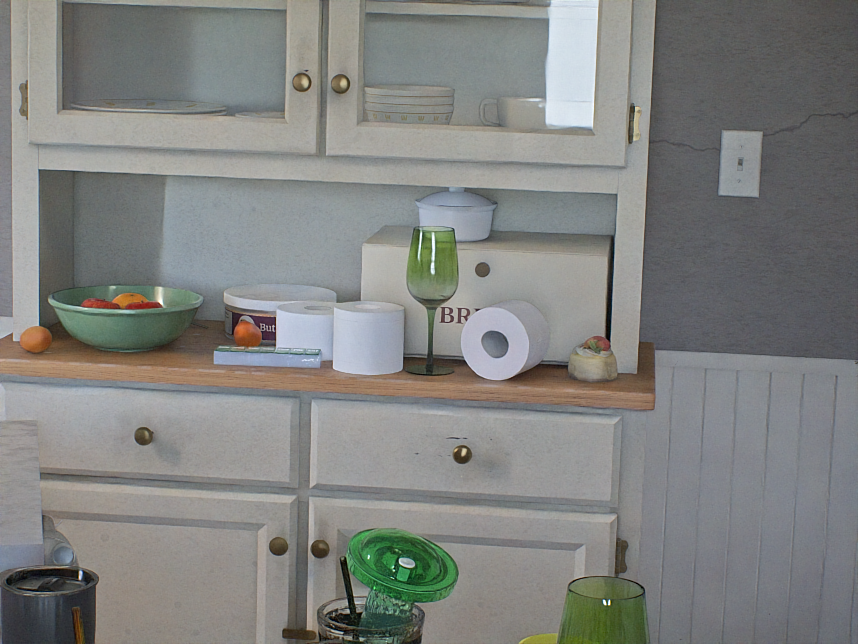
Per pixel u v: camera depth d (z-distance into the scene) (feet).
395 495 10.154
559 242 10.665
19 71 10.394
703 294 11.173
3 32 11.391
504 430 9.961
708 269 11.145
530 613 10.139
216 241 11.409
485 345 10.044
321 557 10.093
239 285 11.437
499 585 10.133
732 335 11.193
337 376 9.975
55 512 10.327
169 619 10.377
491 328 9.971
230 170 10.351
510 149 10.094
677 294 11.190
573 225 11.150
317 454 10.098
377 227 11.284
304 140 10.212
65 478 10.350
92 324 10.250
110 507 10.278
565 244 10.589
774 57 10.904
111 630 10.426
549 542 10.038
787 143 10.975
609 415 9.912
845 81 10.881
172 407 10.146
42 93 10.332
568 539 10.019
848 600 11.375
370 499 10.152
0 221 11.585
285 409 10.077
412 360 10.452
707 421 11.294
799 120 10.946
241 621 10.332
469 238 10.530
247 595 10.303
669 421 11.328
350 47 10.102
